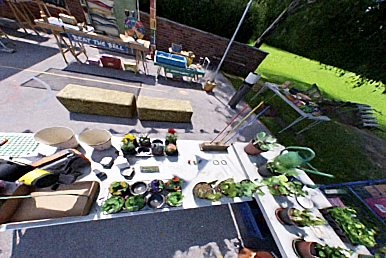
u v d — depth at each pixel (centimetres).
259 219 134.7
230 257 113.2
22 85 191.6
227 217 135.7
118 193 58.1
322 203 99.8
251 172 103.4
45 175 41.1
